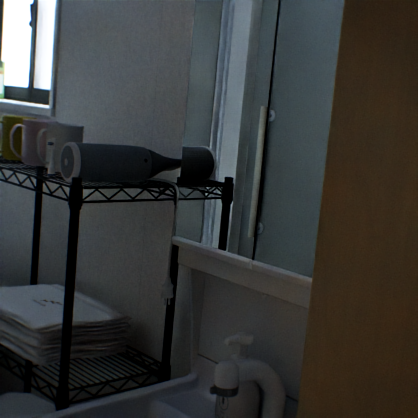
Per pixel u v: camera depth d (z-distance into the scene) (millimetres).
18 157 1723
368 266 596
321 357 635
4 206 2321
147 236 1792
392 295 580
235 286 1544
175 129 1703
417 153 560
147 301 1801
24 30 2450
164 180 1626
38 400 2025
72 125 1707
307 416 648
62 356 1490
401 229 573
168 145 1723
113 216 1893
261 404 1489
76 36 1991
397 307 577
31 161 1721
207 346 1609
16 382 2301
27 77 2446
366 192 595
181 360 1714
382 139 583
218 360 1589
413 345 568
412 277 567
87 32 1952
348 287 611
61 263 2084
